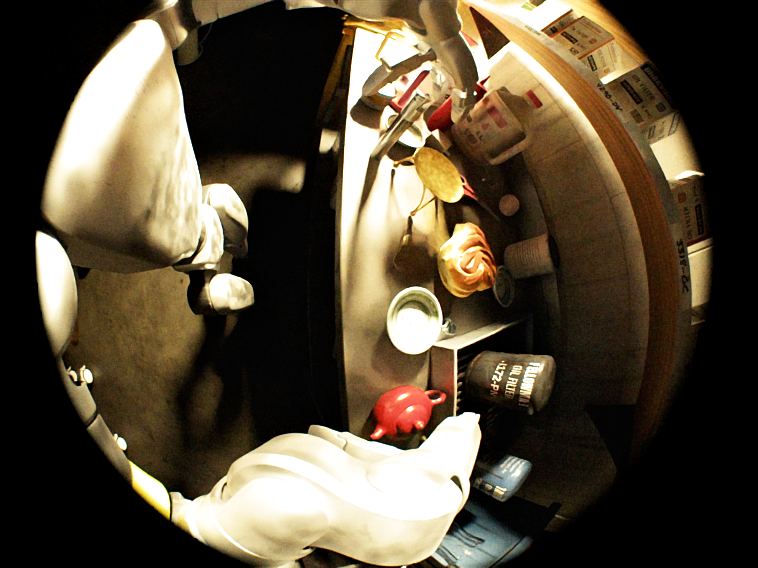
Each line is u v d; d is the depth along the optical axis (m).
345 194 0.294
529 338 0.374
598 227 0.312
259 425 0.743
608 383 0.200
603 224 0.297
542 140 0.446
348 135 0.324
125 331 0.481
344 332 0.248
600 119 0.170
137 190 0.071
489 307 0.385
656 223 0.090
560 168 0.406
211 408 0.647
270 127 1.179
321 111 1.171
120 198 0.055
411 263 0.317
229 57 1.084
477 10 0.302
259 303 0.925
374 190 0.318
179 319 0.709
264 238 1.037
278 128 1.207
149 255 0.109
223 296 0.339
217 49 1.016
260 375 0.848
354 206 0.296
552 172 0.434
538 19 0.132
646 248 0.153
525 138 0.327
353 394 0.230
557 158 0.410
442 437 0.098
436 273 0.336
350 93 0.358
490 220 0.459
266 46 1.317
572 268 0.385
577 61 0.111
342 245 0.275
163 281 0.701
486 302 0.383
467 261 0.306
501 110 0.335
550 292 0.422
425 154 0.299
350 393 0.228
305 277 1.096
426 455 0.070
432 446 0.090
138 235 0.085
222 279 0.353
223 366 0.767
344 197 0.292
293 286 1.054
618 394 0.155
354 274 0.272
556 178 0.424
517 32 0.224
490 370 0.237
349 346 0.245
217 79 1.010
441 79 0.212
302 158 1.244
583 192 0.347
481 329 0.340
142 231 0.089
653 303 0.120
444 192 0.297
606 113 0.125
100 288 0.411
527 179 0.497
